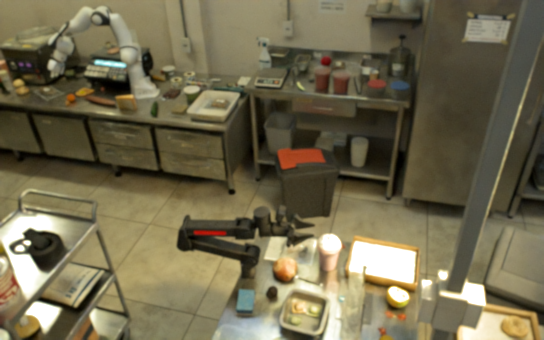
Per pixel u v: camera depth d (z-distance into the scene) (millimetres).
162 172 3931
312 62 3578
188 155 3304
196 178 3839
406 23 3293
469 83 2684
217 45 3824
